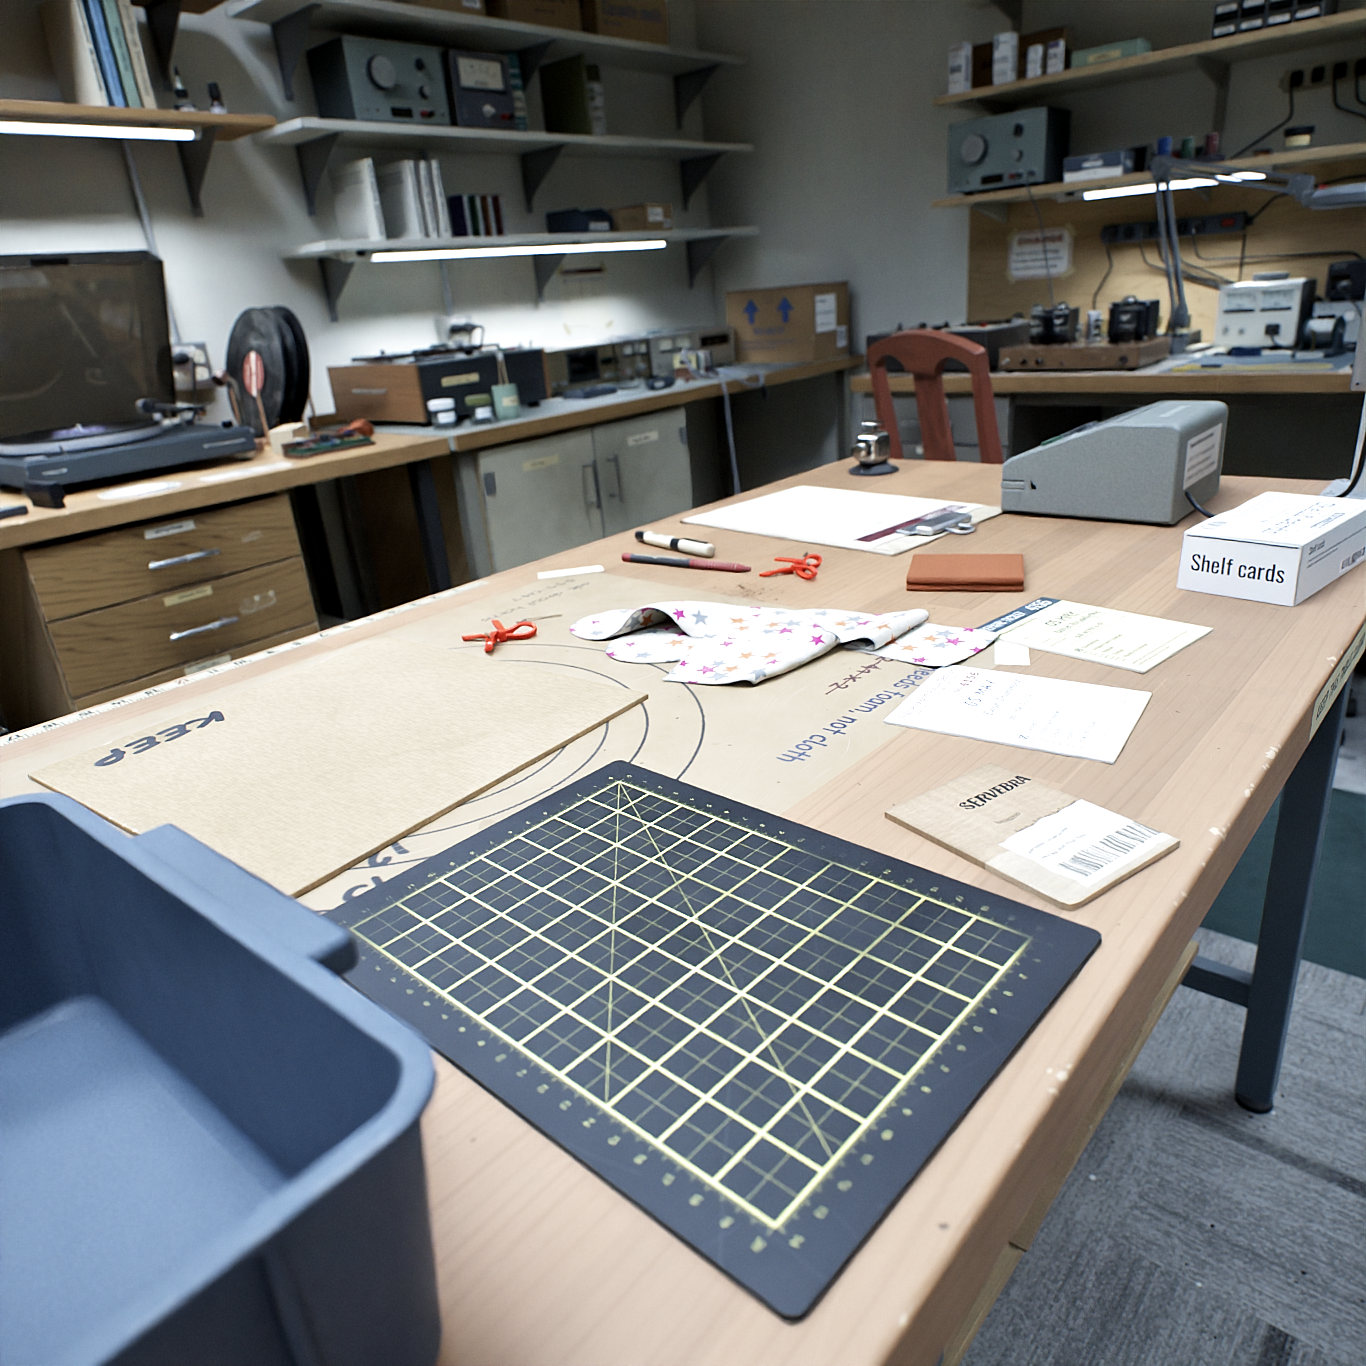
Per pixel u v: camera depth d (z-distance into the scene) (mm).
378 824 559
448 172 2857
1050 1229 1237
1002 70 2664
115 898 374
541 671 766
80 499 1814
